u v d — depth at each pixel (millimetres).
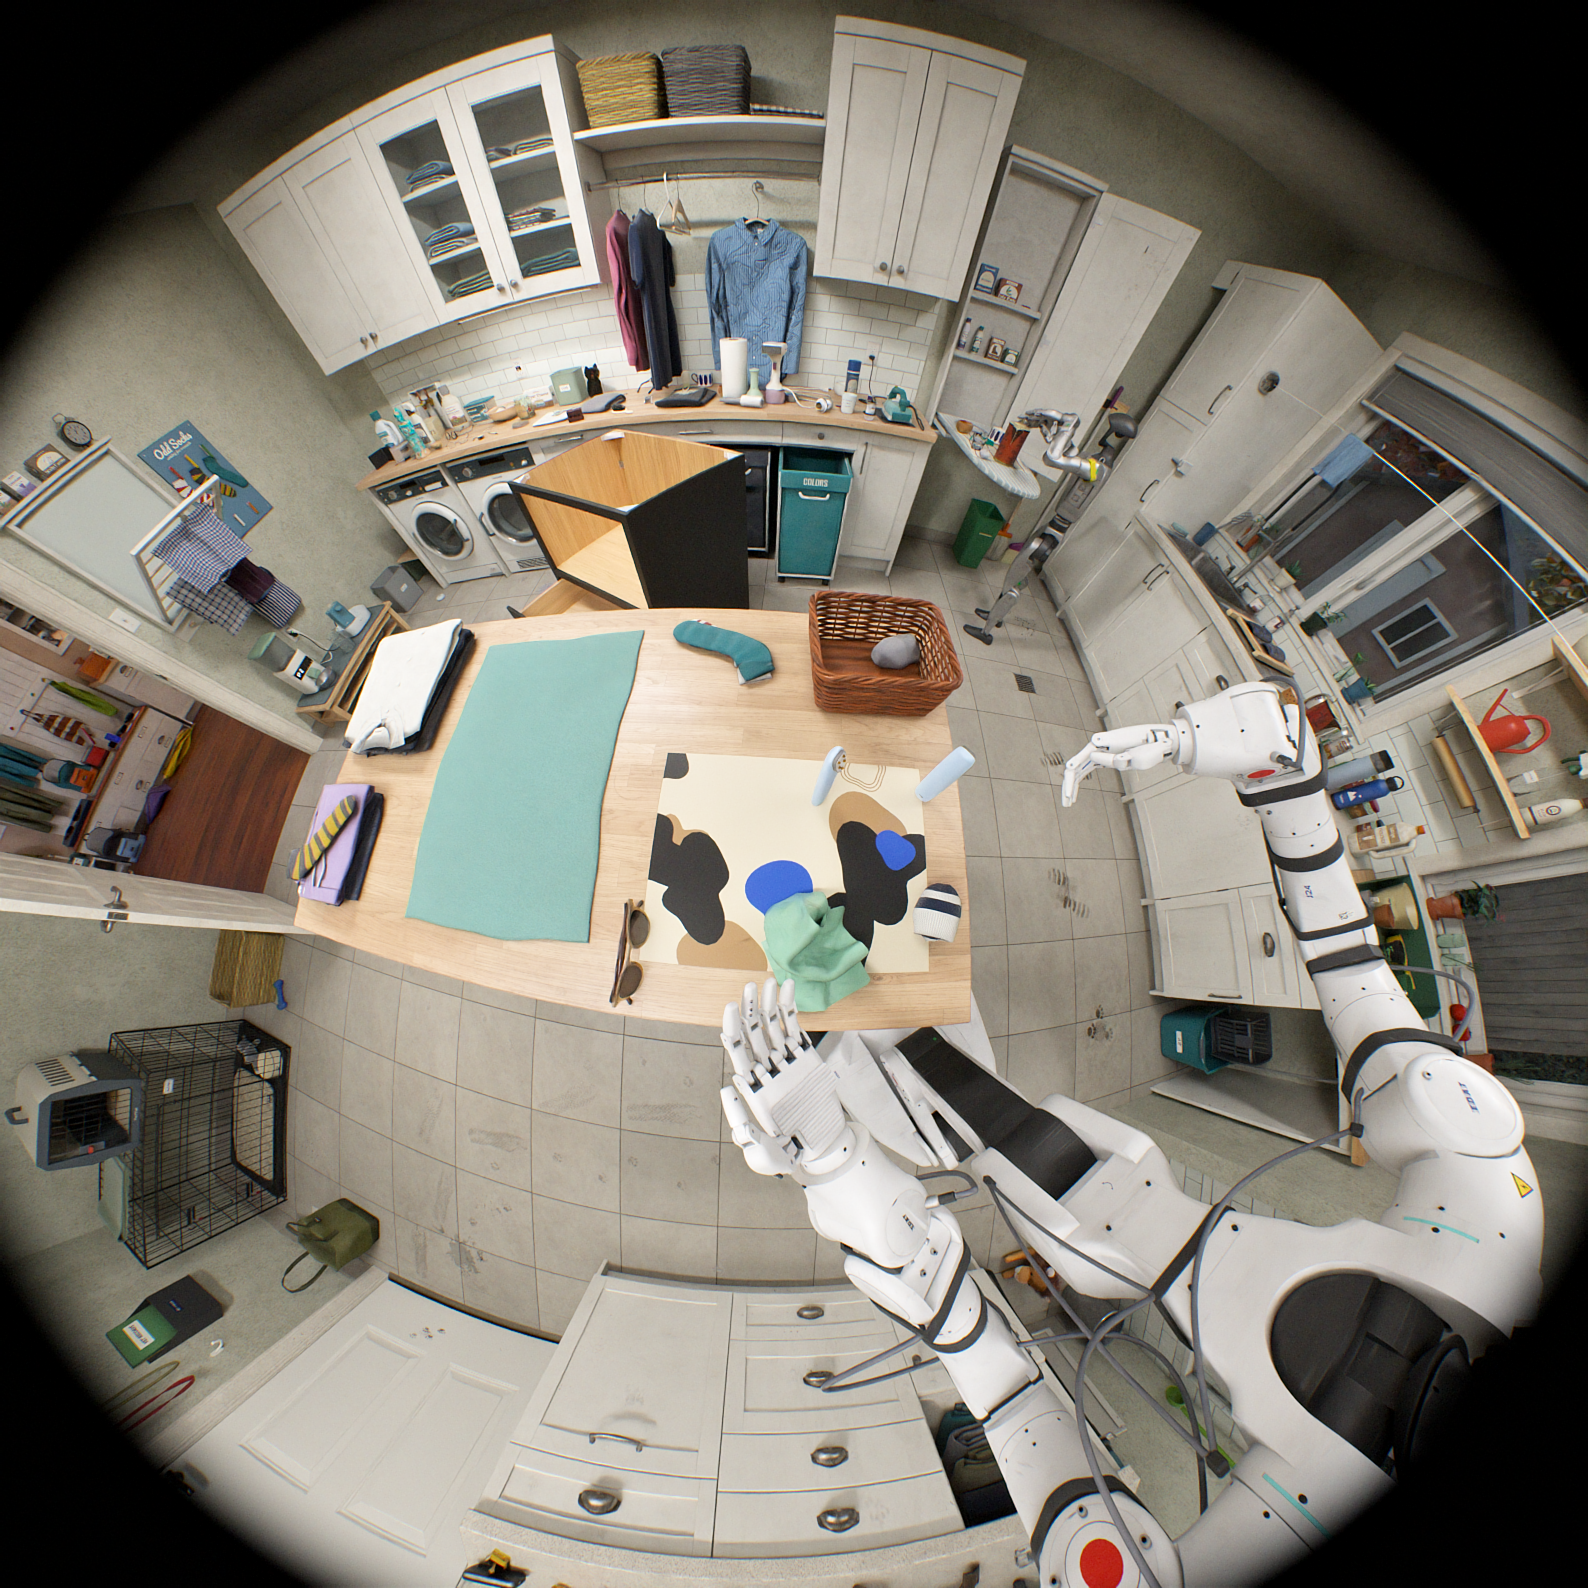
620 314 793
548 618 695
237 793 1338
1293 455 647
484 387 1146
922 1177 268
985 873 1479
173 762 1283
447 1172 903
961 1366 156
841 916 512
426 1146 928
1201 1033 1017
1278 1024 889
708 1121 1112
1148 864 1483
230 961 901
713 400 1220
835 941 496
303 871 406
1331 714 613
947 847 569
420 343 824
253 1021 933
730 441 1332
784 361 1201
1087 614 1812
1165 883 1317
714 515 1174
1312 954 229
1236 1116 726
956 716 1736
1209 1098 895
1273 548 872
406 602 1839
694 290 907
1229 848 1006
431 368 957
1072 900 1454
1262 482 831
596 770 575
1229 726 238
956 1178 1048
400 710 544
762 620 706
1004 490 1795
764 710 632
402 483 1200
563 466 1122
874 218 545
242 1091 756
